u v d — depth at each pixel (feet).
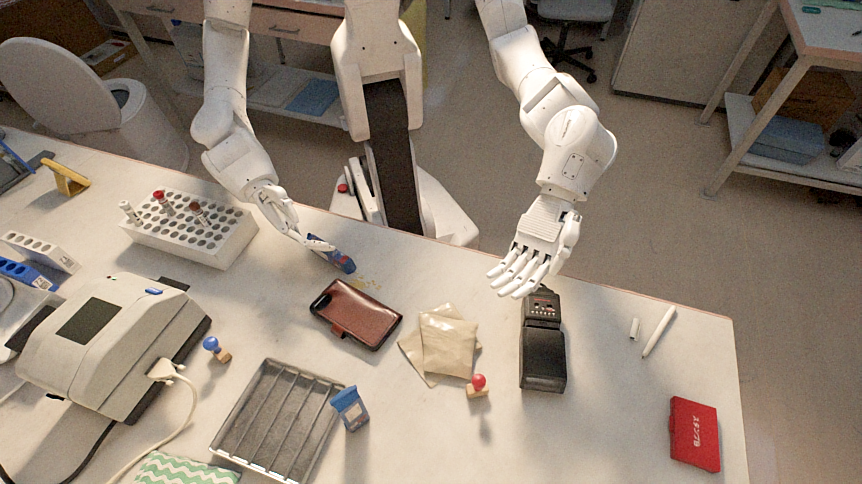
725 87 7.416
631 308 2.407
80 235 2.785
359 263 2.623
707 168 7.259
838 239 6.253
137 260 2.652
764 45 7.154
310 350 2.263
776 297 5.639
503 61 2.598
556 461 1.915
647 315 2.378
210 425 2.025
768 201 6.754
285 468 1.897
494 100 8.607
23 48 4.972
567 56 9.048
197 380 2.165
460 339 2.183
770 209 6.644
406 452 1.943
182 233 2.549
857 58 4.706
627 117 8.203
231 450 1.929
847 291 5.689
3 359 2.185
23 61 5.076
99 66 9.221
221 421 2.037
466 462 1.915
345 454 1.940
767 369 5.020
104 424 2.032
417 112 3.549
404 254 2.664
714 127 7.981
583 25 10.672
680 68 7.869
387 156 3.774
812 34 4.930
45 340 1.806
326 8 5.041
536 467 1.900
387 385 2.140
